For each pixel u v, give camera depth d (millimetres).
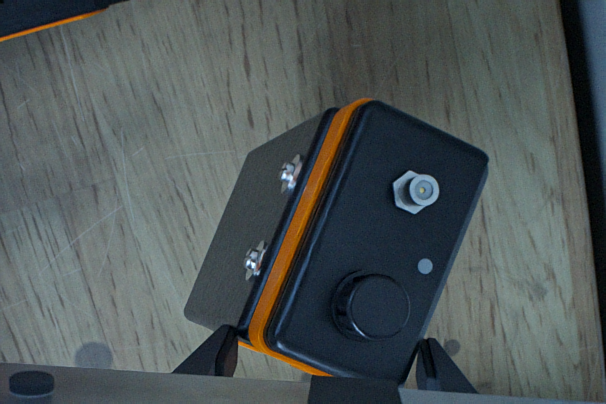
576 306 430
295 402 146
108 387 150
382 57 374
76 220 384
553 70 384
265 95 374
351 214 233
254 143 381
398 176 234
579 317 433
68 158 374
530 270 420
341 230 233
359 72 375
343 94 378
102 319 403
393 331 226
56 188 378
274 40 366
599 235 451
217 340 252
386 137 232
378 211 234
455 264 414
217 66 367
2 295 393
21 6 309
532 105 389
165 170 381
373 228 234
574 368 443
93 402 144
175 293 403
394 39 371
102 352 409
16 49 354
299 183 253
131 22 356
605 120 408
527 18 374
